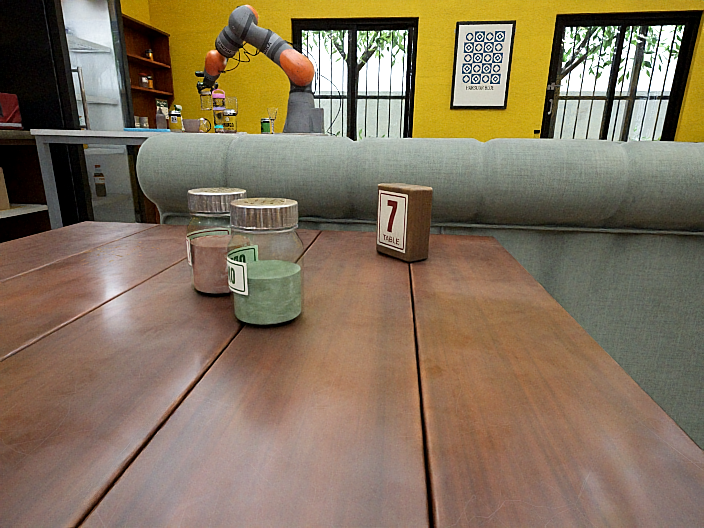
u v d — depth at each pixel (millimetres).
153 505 186
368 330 356
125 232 696
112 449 218
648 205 755
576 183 750
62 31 2454
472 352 322
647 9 3867
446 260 566
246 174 811
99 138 2139
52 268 506
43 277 474
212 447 220
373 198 807
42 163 2206
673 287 844
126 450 217
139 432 231
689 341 874
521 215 807
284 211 339
